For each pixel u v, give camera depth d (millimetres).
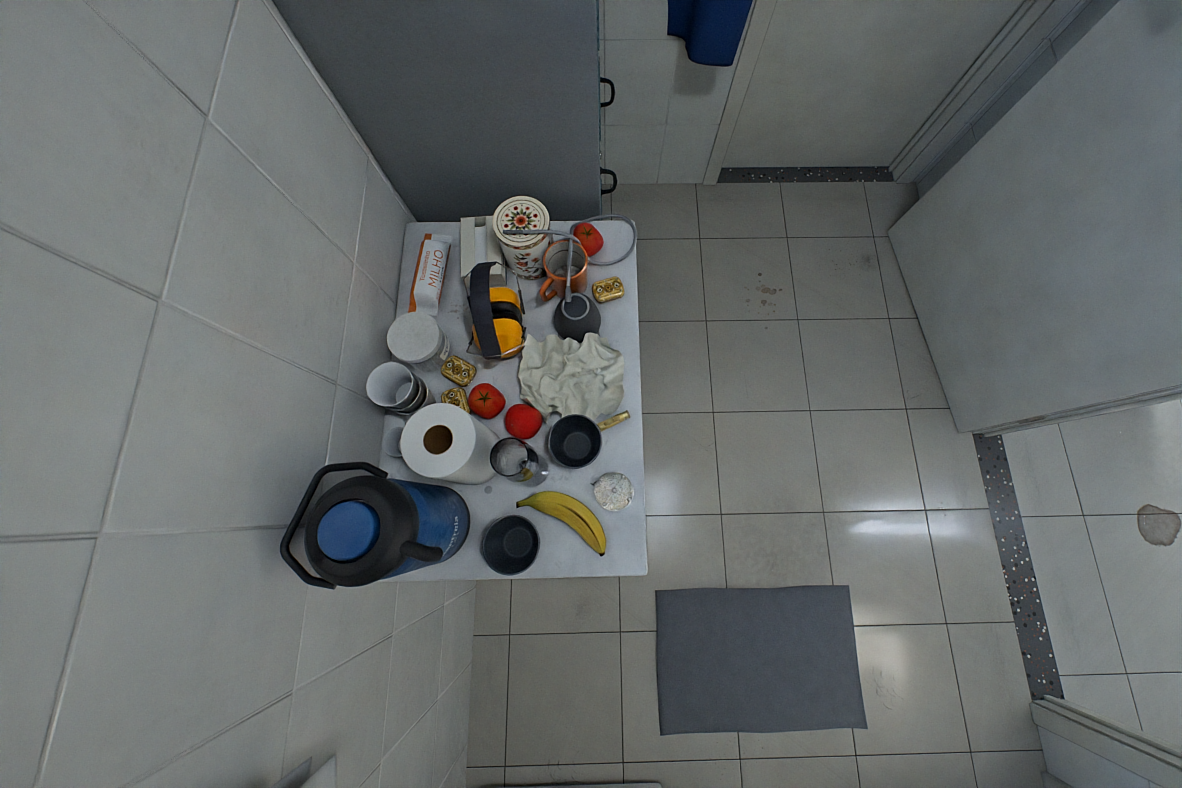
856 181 1922
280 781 523
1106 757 1209
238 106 545
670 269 1806
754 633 1466
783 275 1805
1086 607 1506
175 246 463
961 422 1623
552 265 934
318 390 689
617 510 840
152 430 436
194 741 475
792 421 1654
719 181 1913
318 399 689
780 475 1604
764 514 1569
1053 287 1244
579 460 857
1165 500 1599
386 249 912
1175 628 1494
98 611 388
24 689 337
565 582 1505
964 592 1513
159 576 441
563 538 831
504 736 1391
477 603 1485
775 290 1788
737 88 1469
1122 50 1021
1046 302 1268
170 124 458
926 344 1738
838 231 1860
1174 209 974
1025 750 1401
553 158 877
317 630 679
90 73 387
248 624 548
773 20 1346
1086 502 1594
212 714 497
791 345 1730
